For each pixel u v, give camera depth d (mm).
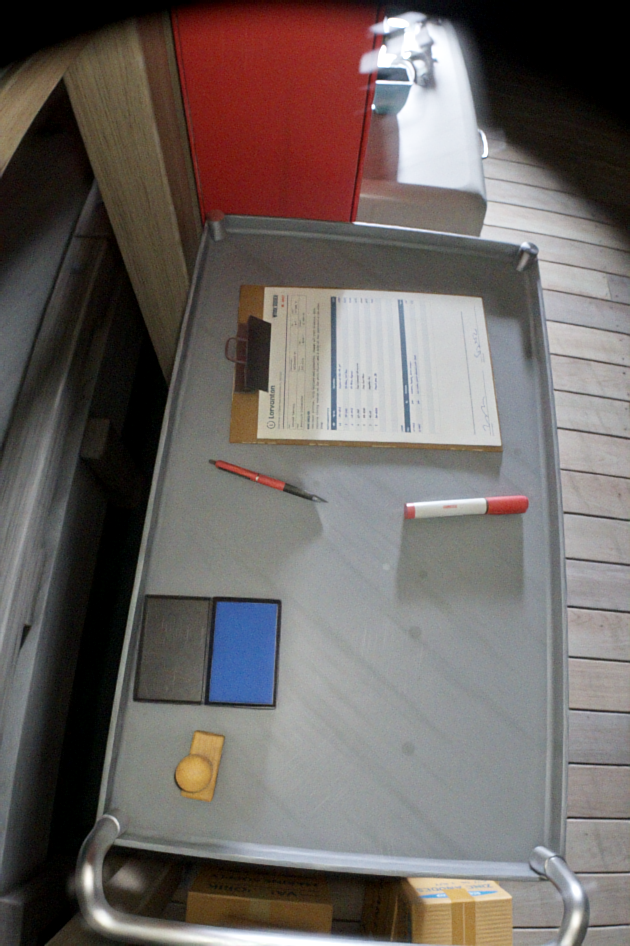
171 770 482
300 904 979
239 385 582
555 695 494
